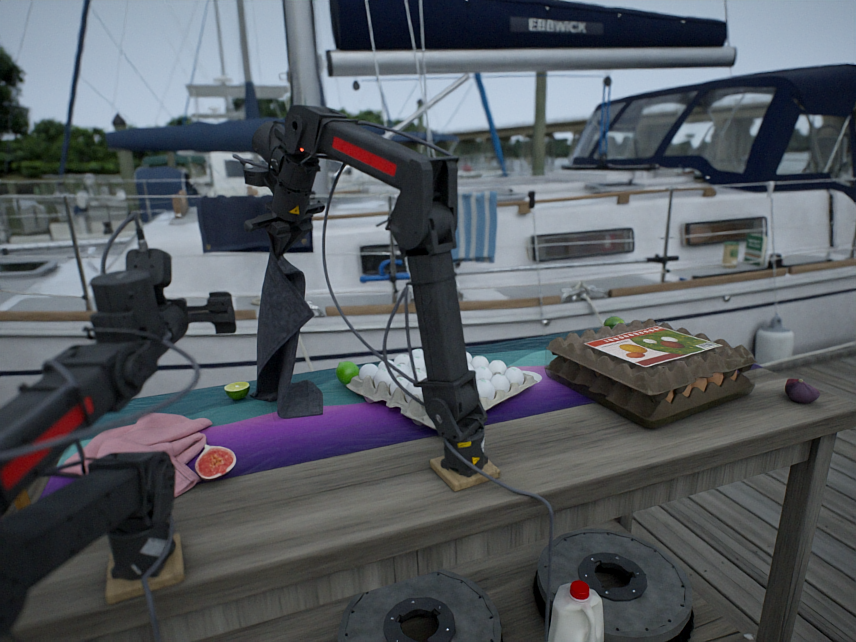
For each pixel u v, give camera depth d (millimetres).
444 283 762
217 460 837
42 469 444
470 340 2978
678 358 1043
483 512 755
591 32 4735
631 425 973
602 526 1655
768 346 3506
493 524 767
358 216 3322
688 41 5135
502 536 833
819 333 3916
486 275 3548
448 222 761
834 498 2139
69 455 921
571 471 837
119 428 935
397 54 4262
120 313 598
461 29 4314
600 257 3807
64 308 2897
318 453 908
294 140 819
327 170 10048
